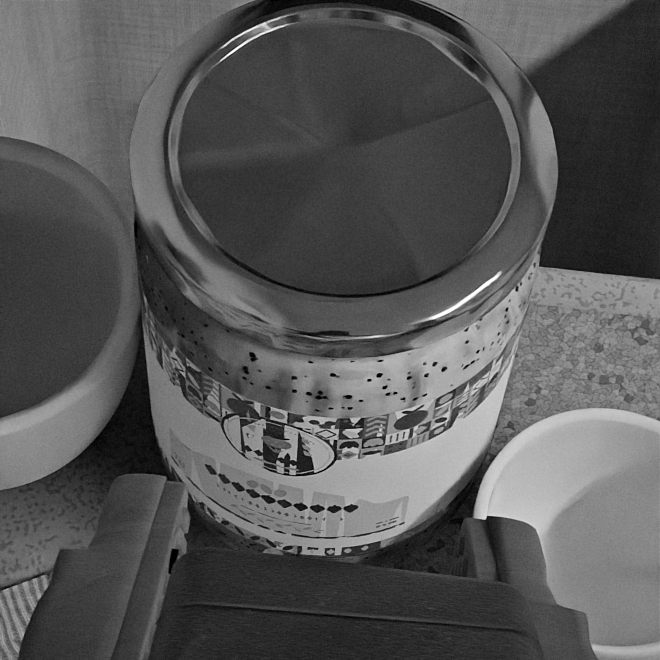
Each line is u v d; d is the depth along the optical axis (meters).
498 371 0.397
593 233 1.067
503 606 0.157
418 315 0.350
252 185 0.363
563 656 0.227
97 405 0.438
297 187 0.363
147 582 0.235
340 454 0.392
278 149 0.368
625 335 0.510
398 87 0.376
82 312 0.486
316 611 0.151
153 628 0.225
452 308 0.351
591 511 0.469
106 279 0.470
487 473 0.428
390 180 0.365
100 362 0.429
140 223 0.364
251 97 0.373
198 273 0.352
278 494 0.414
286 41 0.381
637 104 0.959
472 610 0.155
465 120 0.373
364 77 0.377
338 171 0.366
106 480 0.486
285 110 0.372
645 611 0.461
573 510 0.469
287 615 0.150
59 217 0.471
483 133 0.372
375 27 0.383
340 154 0.368
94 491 0.484
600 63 0.933
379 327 0.348
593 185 1.025
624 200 1.036
